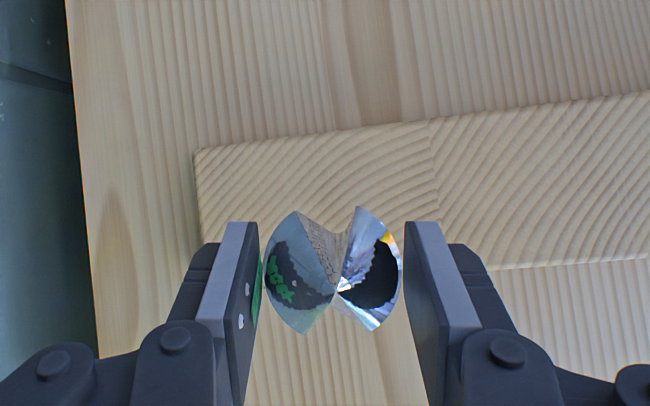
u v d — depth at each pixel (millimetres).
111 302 234
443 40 214
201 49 232
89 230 237
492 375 71
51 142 313
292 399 218
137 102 236
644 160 180
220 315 89
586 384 74
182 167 231
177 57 234
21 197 276
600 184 182
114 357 87
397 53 217
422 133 193
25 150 285
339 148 198
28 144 288
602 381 74
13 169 272
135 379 76
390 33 218
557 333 202
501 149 188
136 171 235
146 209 233
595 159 182
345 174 197
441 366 85
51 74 322
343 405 214
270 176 202
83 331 321
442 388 87
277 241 123
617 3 204
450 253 101
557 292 202
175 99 233
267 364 221
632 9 203
